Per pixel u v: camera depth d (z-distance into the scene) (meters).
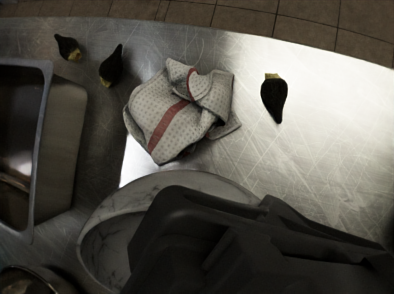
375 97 0.339
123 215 0.191
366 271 0.052
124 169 0.415
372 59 1.143
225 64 0.384
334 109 0.352
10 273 0.399
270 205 0.137
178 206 0.051
